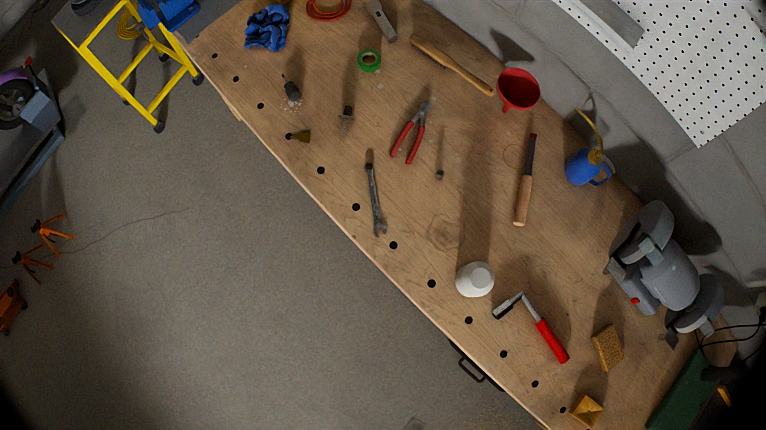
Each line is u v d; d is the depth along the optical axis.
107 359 1.511
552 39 0.804
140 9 0.979
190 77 2.025
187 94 1.989
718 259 0.699
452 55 1.019
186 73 2.035
